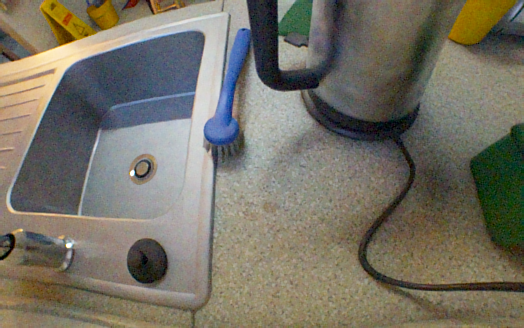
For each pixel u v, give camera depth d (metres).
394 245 0.229
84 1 2.311
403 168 0.263
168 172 0.505
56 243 0.254
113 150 0.556
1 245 0.195
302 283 0.229
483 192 0.219
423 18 0.143
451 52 0.330
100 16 2.104
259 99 0.335
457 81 0.303
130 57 0.488
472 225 0.219
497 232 0.198
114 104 0.617
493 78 0.296
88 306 0.241
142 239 0.263
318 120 0.296
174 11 0.487
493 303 0.185
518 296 0.184
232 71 0.321
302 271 0.234
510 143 0.185
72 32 1.786
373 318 0.201
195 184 0.291
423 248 0.221
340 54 0.206
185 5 2.164
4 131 0.429
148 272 0.242
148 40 0.454
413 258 0.218
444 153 0.261
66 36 1.917
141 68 0.518
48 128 0.432
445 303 0.192
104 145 0.569
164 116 0.574
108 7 2.118
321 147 0.291
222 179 0.292
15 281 0.267
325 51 0.221
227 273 0.244
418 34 0.155
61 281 0.255
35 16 1.754
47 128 0.430
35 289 0.258
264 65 0.219
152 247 0.255
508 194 0.188
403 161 0.266
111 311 0.236
